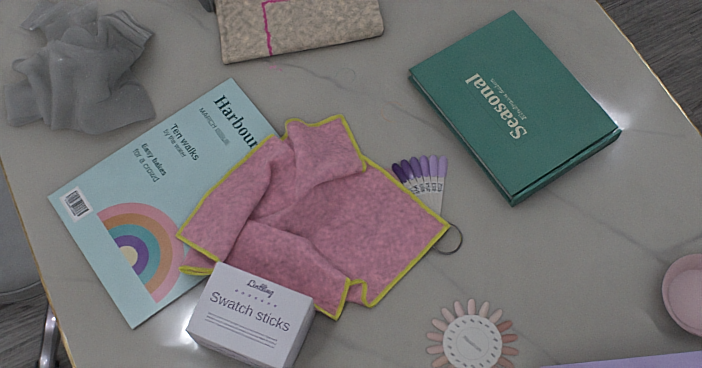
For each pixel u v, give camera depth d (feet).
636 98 3.296
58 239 3.124
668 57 6.355
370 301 2.977
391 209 3.102
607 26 3.444
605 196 3.123
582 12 3.477
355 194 3.149
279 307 2.783
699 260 2.949
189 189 3.172
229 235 2.981
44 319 5.247
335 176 3.088
